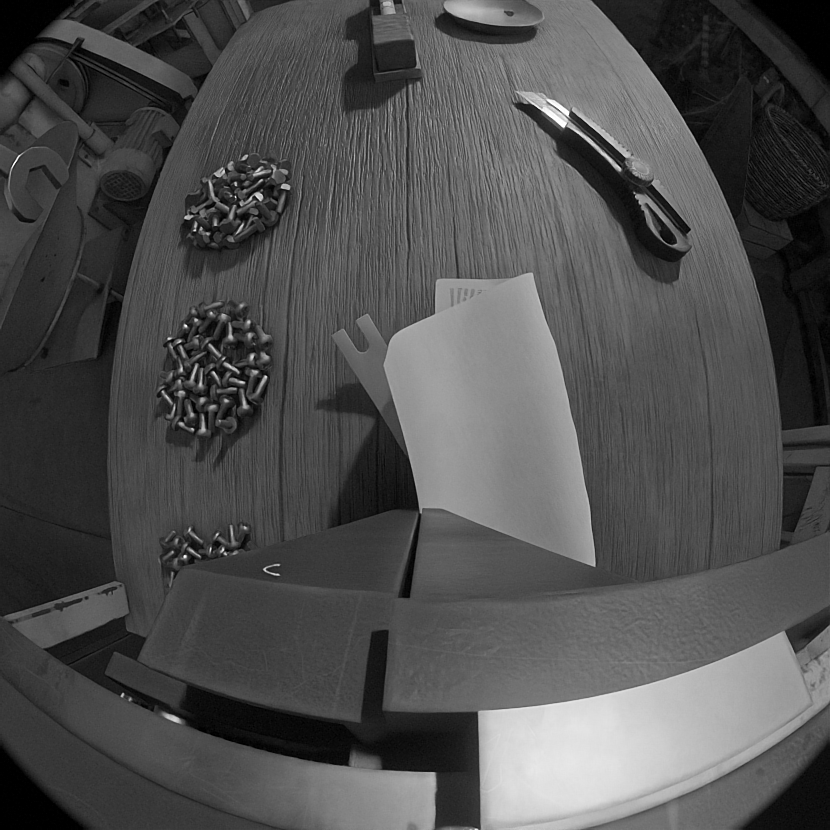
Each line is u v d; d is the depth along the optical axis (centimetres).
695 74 76.3
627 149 18.1
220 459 19.1
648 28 117.9
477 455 17.0
